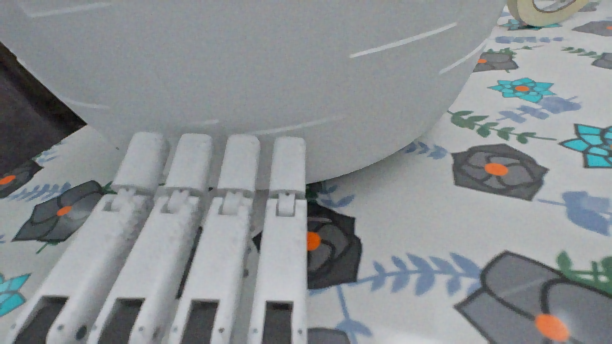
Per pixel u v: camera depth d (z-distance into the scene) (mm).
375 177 210
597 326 119
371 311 137
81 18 90
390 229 172
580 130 216
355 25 97
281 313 74
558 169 189
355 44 102
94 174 271
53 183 270
